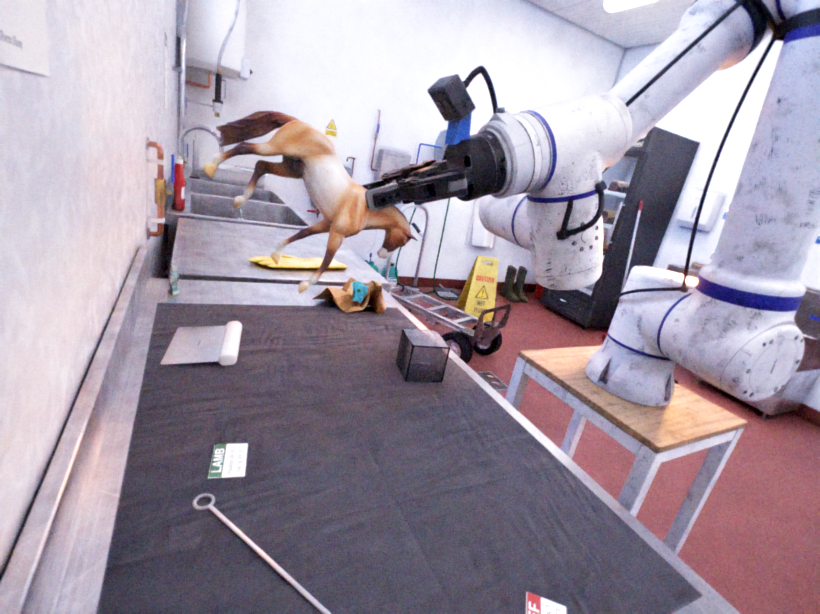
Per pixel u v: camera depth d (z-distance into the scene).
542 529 0.519
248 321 0.912
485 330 2.914
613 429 0.872
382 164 3.908
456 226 4.648
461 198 0.523
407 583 0.418
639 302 0.926
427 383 0.808
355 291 1.124
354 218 0.451
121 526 0.416
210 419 0.590
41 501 0.338
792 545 1.913
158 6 1.380
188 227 1.578
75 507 0.391
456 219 4.614
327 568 0.416
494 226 0.725
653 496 2.049
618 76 4.828
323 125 3.664
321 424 0.627
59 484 0.356
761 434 2.913
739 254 0.726
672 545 1.079
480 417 0.731
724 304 0.744
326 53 3.469
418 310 3.199
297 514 0.469
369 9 3.487
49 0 0.356
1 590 0.274
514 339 3.726
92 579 0.366
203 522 0.437
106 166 0.607
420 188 0.446
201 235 1.507
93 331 0.548
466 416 0.726
